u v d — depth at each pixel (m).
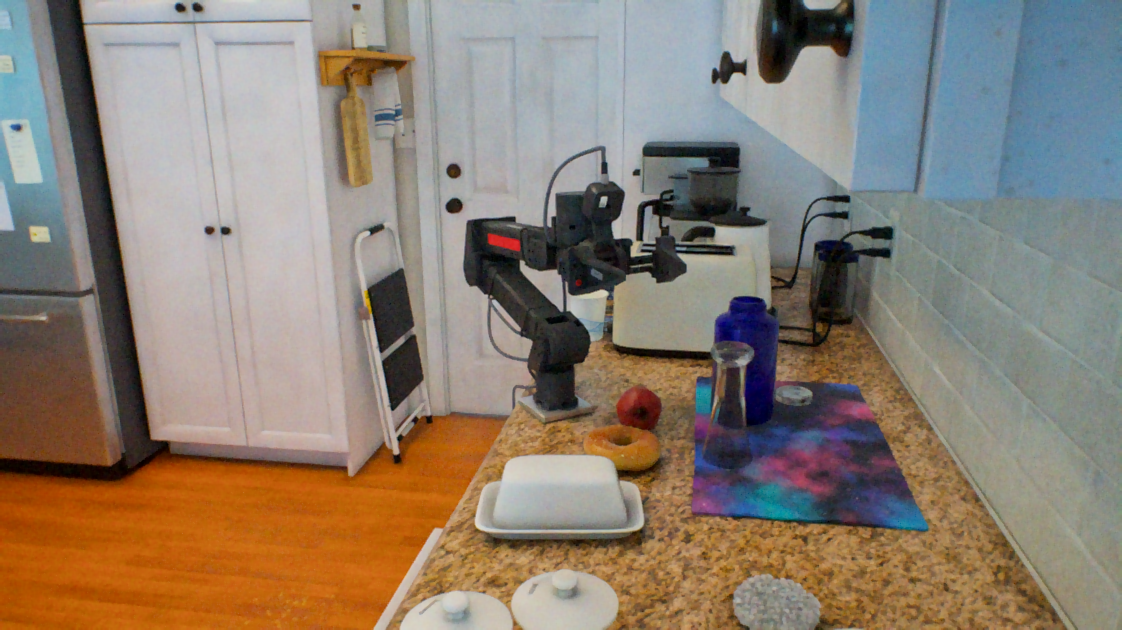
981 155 0.219
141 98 2.693
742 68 0.819
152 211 2.801
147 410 3.024
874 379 1.373
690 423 1.198
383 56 2.767
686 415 1.227
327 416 2.912
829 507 0.947
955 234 1.129
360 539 2.569
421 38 3.094
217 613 2.214
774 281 2.057
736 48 1.160
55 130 2.582
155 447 3.123
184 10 2.577
